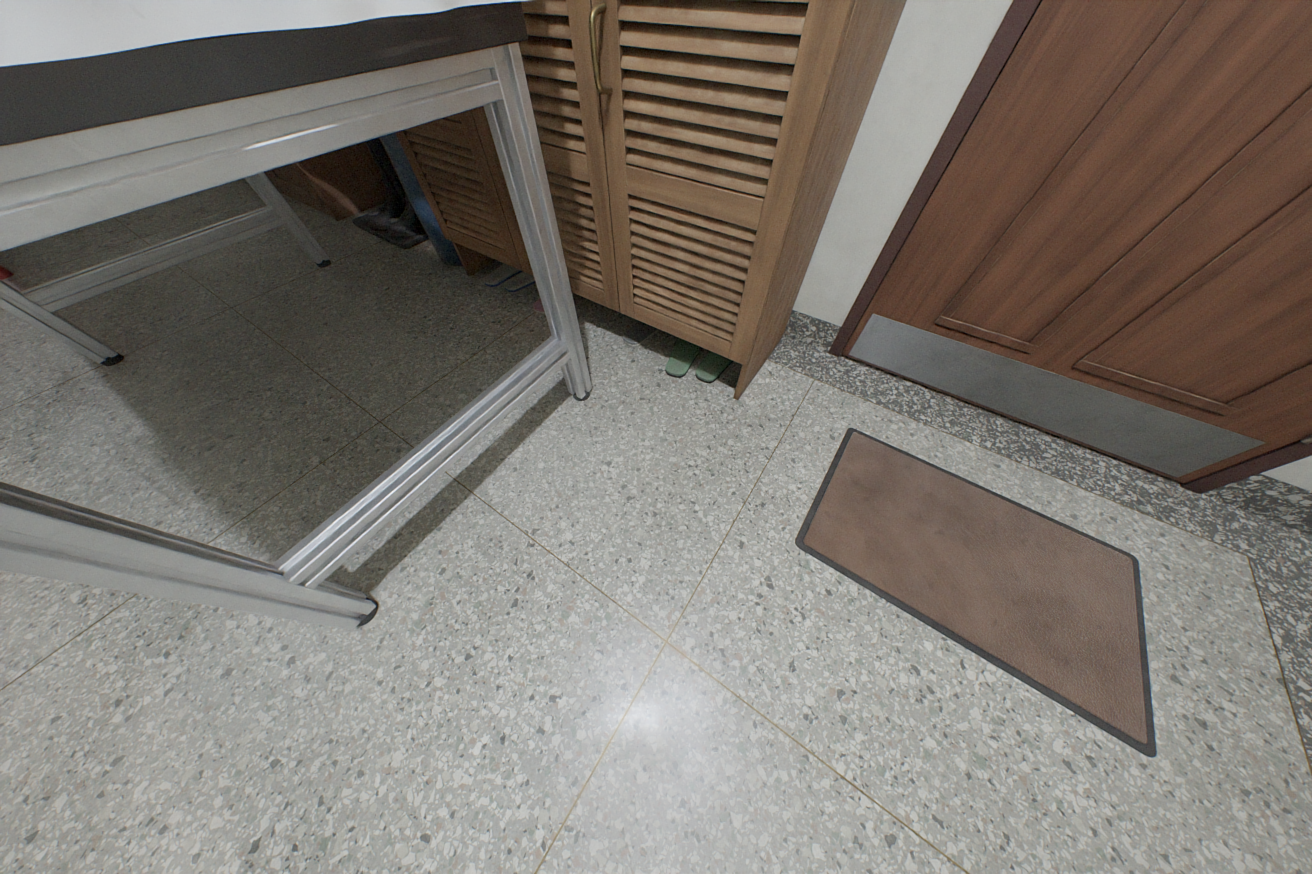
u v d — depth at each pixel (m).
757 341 0.862
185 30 0.264
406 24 0.366
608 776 0.563
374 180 1.737
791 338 1.178
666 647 0.665
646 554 0.767
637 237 0.814
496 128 0.525
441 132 0.926
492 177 0.937
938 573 0.734
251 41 0.293
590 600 0.714
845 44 0.455
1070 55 0.554
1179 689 0.624
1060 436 0.927
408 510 0.829
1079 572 0.734
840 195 0.841
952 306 0.861
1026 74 0.588
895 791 0.551
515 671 0.645
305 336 1.198
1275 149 0.515
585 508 0.829
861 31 0.481
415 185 1.210
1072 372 0.822
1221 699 0.616
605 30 0.567
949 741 0.585
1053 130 0.611
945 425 0.965
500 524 0.808
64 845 0.523
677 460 0.905
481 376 1.084
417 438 0.949
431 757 0.577
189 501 0.845
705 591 0.722
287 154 0.342
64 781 0.563
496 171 0.911
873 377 1.072
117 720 0.607
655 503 0.836
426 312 1.273
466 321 1.241
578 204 0.848
